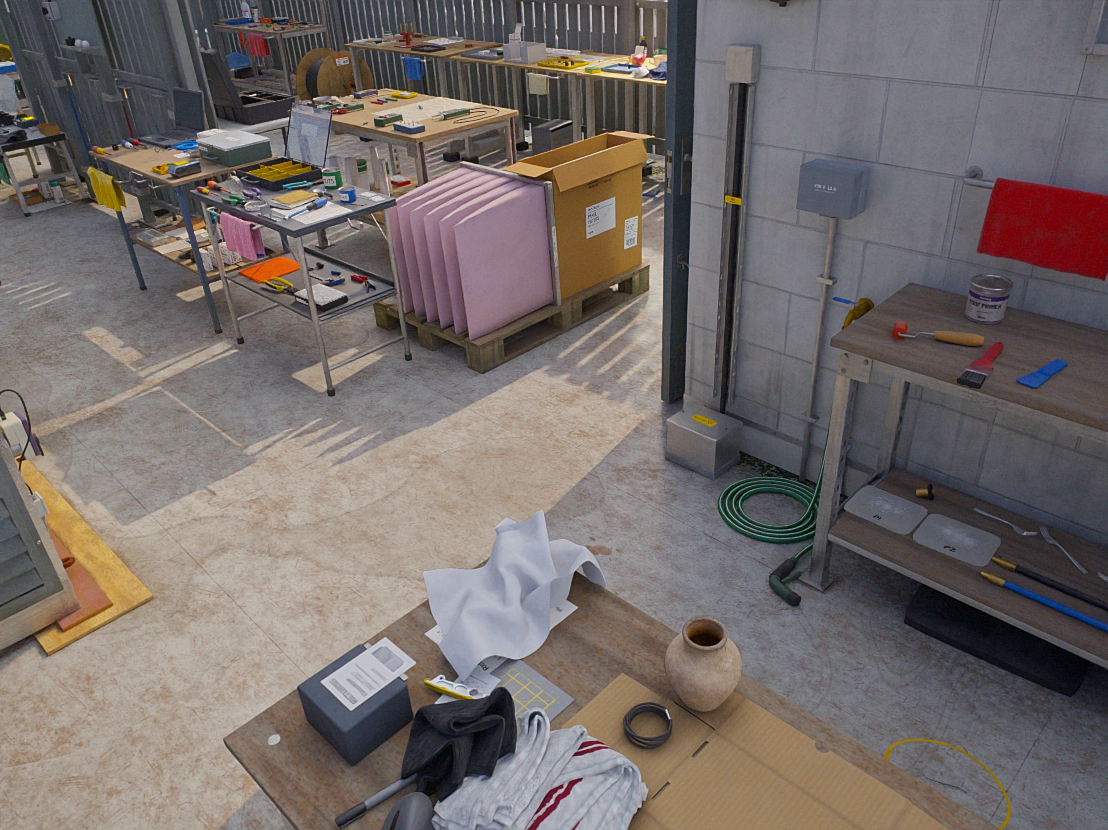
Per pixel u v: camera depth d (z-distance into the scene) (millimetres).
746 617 2486
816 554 2538
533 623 1398
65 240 5704
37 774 2151
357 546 2848
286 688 2347
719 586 2600
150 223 5869
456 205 3713
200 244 4594
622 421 3428
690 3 2763
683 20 2772
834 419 2297
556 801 1063
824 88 2419
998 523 2447
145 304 4701
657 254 4951
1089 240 2027
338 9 8345
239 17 8890
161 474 3271
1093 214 1998
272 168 3937
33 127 6376
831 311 2695
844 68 2357
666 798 1124
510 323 3921
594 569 1450
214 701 2321
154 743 2213
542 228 3845
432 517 2960
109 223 5970
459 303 3796
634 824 1096
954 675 2270
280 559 2811
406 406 3615
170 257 4444
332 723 1170
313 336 4246
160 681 2391
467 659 1295
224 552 2856
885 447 2657
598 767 1094
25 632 2524
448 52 6580
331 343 4168
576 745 1114
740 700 1253
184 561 2827
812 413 2886
